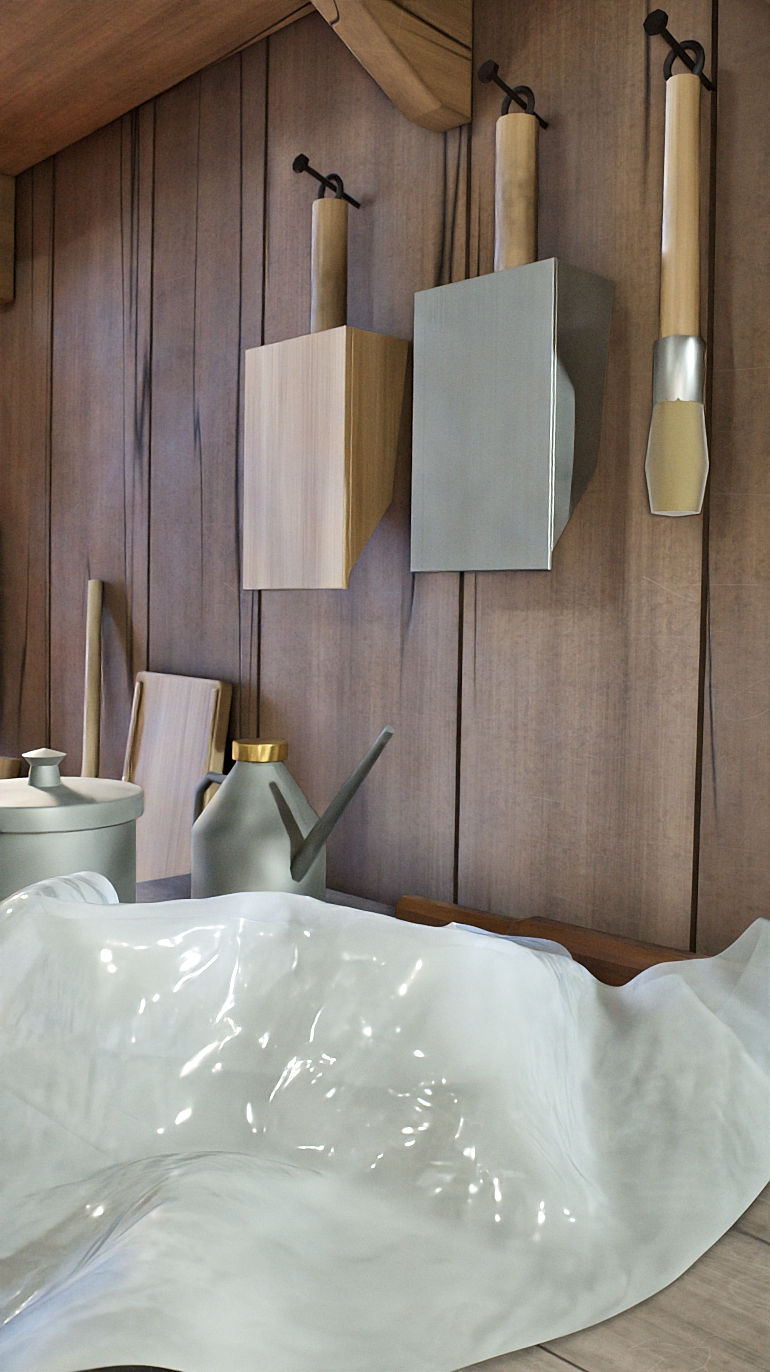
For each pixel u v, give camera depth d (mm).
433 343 698
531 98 678
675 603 652
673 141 603
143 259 1026
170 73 955
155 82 972
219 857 743
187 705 961
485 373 669
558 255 703
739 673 625
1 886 637
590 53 682
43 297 1157
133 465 1044
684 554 647
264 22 869
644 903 671
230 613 946
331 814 715
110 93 993
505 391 659
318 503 776
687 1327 321
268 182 899
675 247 604
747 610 620
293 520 795
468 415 680
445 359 691
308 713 880
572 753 705
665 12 582
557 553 710
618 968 601
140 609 1041
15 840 636
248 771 764
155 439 1018
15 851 636
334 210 797
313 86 859
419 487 710
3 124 1058
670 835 658
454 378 687
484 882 758
